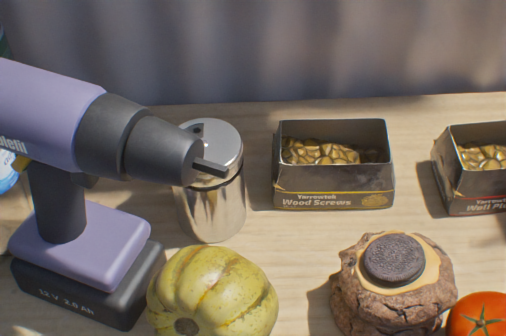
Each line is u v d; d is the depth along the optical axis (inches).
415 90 30.59
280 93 30.95
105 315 22.88
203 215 24.58
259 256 25.28
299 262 25.05
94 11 27.52
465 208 25.71
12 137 18.22
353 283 21.76
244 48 29.26
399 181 27.25
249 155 28.45
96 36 28.43
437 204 26.46
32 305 24.36
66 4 28.01
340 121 26.71
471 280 24.28
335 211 26.44
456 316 21.33
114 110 17.70
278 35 28.70
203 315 20.24
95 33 28.33
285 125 27.01
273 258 25.20
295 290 24.32
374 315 21.29
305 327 23.39
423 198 26.67
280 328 23.40
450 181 25.46
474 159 26.93
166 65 29.99
